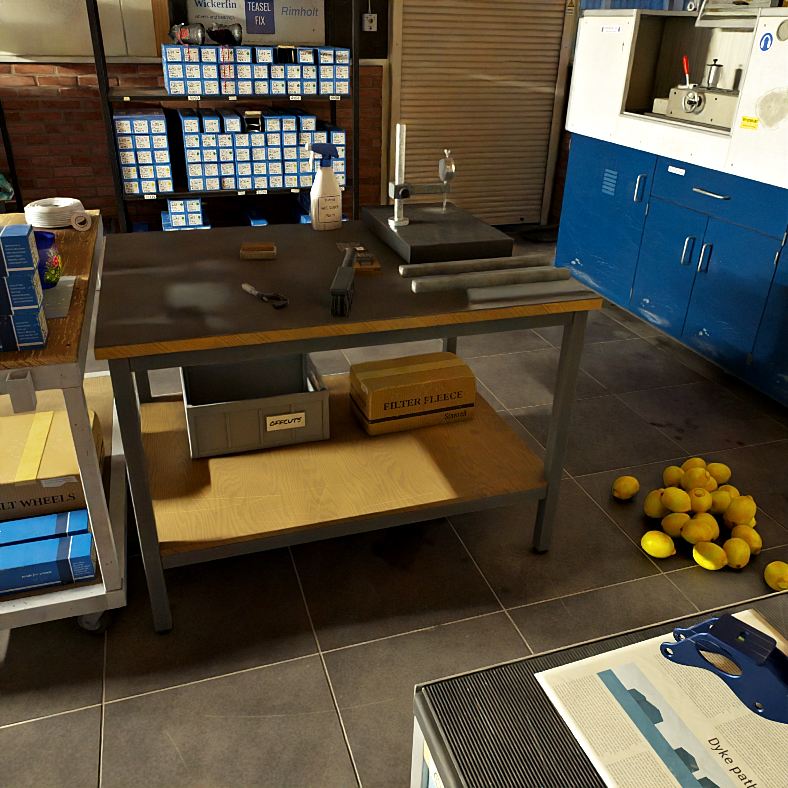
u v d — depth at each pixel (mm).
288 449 2078
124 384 1457
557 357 3330
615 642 775
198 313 1552
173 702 1603
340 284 1543
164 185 3843
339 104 4585
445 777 641
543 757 651
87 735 1525
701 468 2283
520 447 2120
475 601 1908
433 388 2153
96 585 1658
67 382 1388
